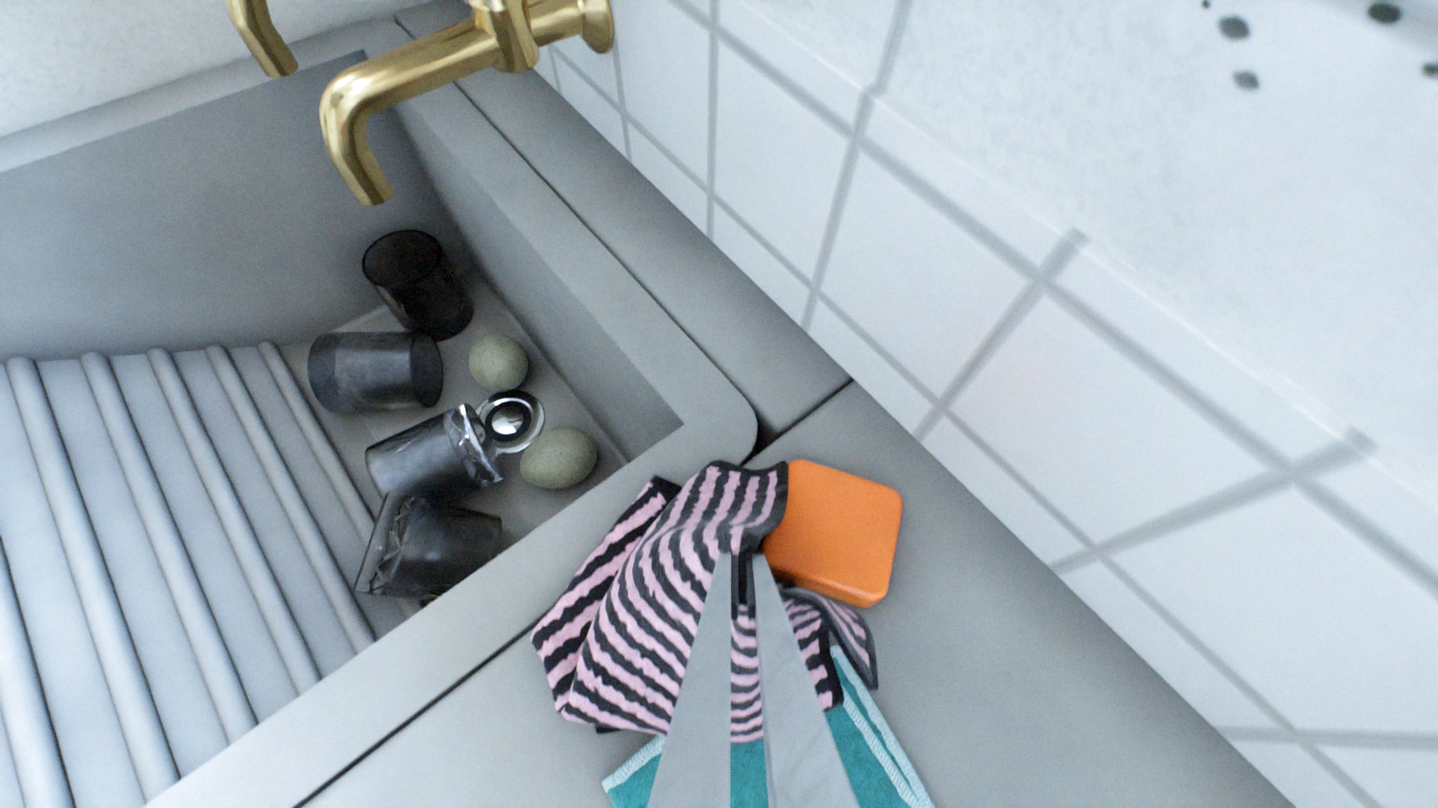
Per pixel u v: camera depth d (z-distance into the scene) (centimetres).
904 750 26.2
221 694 38.6
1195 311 18.4
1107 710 27.5
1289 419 17.3
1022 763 26.2
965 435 29.9
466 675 26.9
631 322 36.5
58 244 44.0
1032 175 20.1
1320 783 24.1
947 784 25.7
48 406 45.8
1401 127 12.8
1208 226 16.8
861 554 28.2
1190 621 24.8
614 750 25.5
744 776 24.7
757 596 14.8
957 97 20.7
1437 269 13.6
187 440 49.3
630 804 23.9
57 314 47.0
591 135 44.5
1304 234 15.2
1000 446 28.2
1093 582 28.4
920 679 27.6
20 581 38.2
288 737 25.0
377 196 34.1
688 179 37.8
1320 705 22.0
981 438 29.0
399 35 49.0
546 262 38.4
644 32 32.5
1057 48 17.3
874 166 24.6
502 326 66.8
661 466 32.0
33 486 42.1
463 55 31.7
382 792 24.3
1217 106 15.1
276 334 60.7
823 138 26.1
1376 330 15.1
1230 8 13.9
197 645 39.9
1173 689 28.1
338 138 30.7
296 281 58.1
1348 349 15.8
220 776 24.2
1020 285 22.2
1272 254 16.0
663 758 9.0
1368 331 15.2
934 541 30.9
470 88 46.3
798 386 35.0
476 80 46.8
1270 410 17.6
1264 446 18.3
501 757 25.2
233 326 57.1
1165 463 21.5
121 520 43.4
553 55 43.5
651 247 39.5
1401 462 16.2
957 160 21.3
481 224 50.1
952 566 30.3
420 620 27.5
